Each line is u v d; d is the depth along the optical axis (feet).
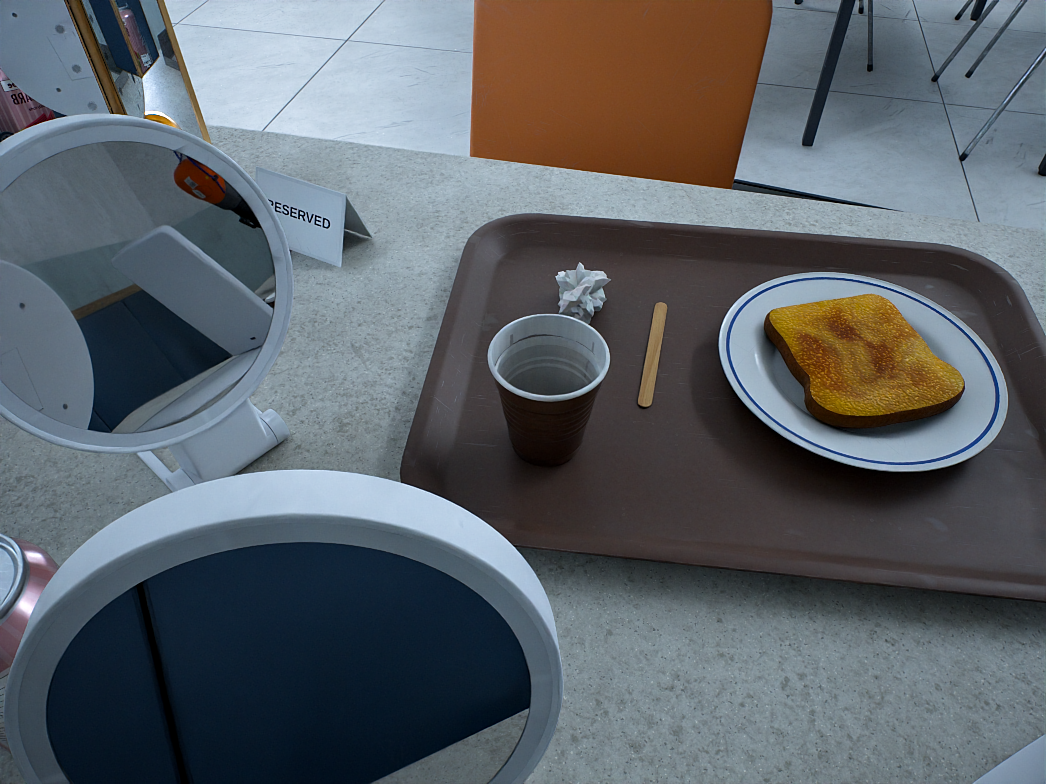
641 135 3.500
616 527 1.484
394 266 2.049
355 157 2.424
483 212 2.220
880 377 1.636
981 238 2.146
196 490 0.728
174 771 0.834
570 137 3.622
